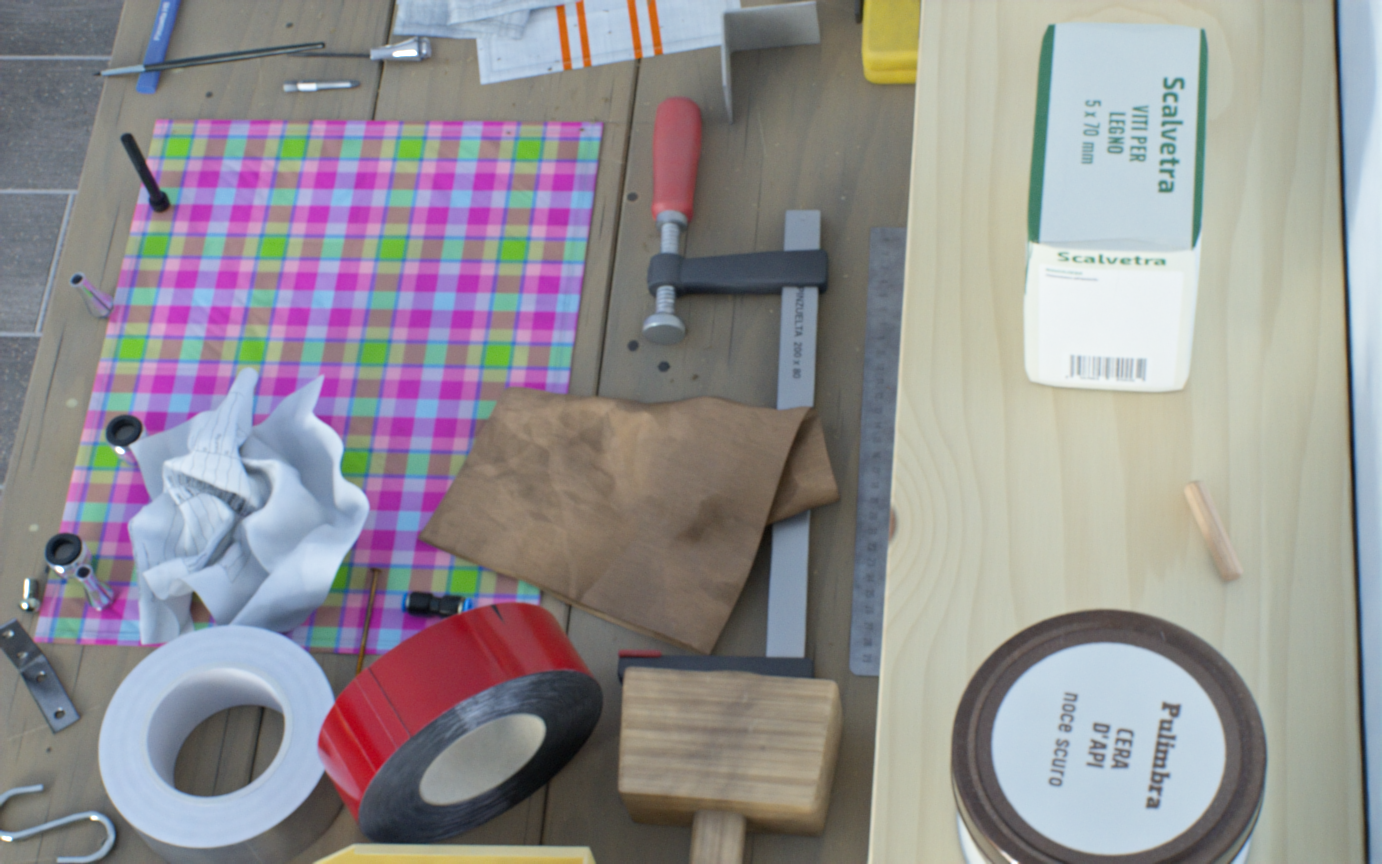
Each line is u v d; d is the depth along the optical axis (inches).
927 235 40.19
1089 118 36.35
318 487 60.55
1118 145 36.07
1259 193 39.88
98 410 62.54
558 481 59.32
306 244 64.27
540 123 65.29
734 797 53.37
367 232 64.24
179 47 67.94
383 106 66.19
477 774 55.12
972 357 39.02
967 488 37.93
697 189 63.79
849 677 56.87
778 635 57.07
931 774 35.80
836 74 65.04
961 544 37.49
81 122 107.65
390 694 51.81
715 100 65.08
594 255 63.17
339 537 58.46
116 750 55.88
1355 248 38.32
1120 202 35.59
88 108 107.97
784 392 60.06
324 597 57.99
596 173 64.34
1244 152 40.28
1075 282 36.00
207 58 66.26
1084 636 33.92
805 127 64.35
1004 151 40.81
